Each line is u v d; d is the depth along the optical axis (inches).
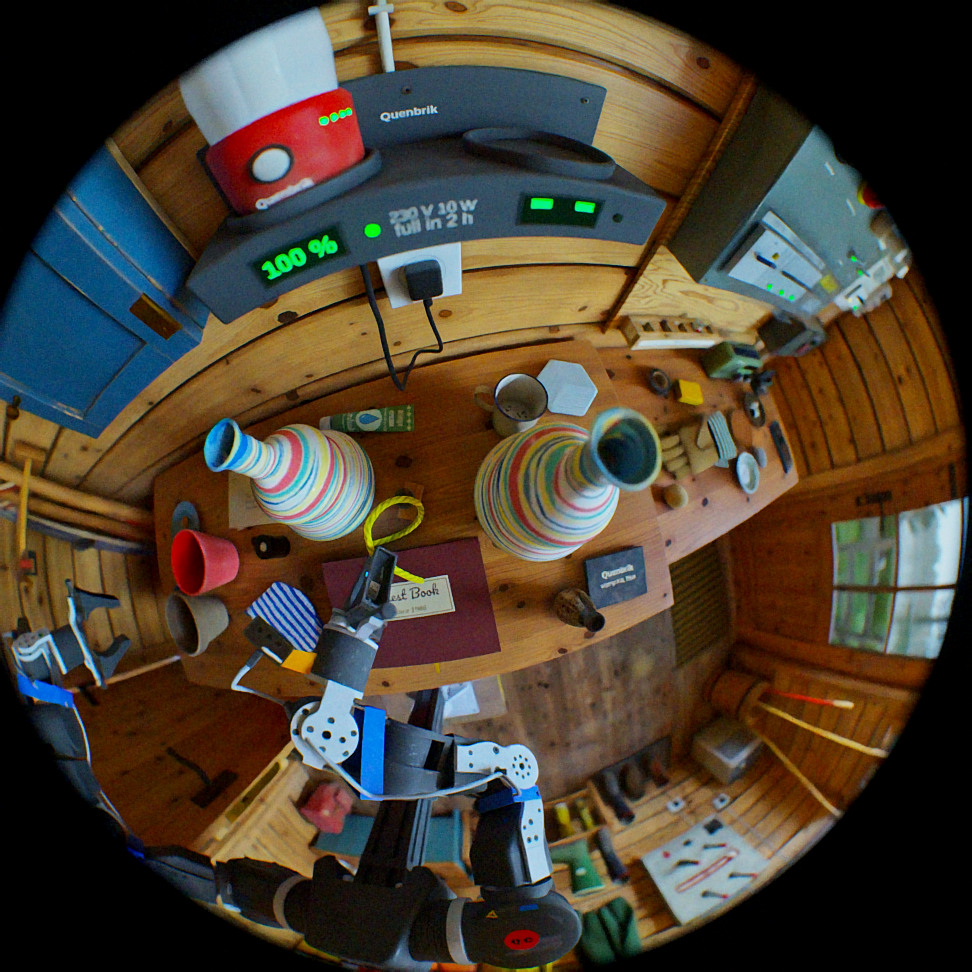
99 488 12.08
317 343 12.82
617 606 14.68
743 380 18.99
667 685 42.64
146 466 14.65
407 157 3.74
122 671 12.42
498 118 3.52
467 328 15.47
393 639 13.43
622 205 4.15
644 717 41.33
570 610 12.30
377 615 7.56
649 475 5.20
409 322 13.70
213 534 15.19
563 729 41.67
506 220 4.75
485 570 15.11
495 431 16.46
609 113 2.85
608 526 15.53
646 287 12.57
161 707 11.41
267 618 13.83
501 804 6.47
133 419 9.51
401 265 8.68
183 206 2.62
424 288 9.27
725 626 44.14
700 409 19.58
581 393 16.47
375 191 3.39
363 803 36.38
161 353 5.08
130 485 15.34
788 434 27.36
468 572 14.10
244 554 15.03
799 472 26.13
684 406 19.57
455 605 13.80
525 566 15.15
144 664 17.30
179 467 16.06
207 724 12.64
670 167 4.53
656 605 14.63
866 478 11.78
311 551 15.18
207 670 13.17
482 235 5.14
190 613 12.37
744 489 17.50
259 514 15.44
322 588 14.81
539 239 9.55
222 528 15.29
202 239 4.32
